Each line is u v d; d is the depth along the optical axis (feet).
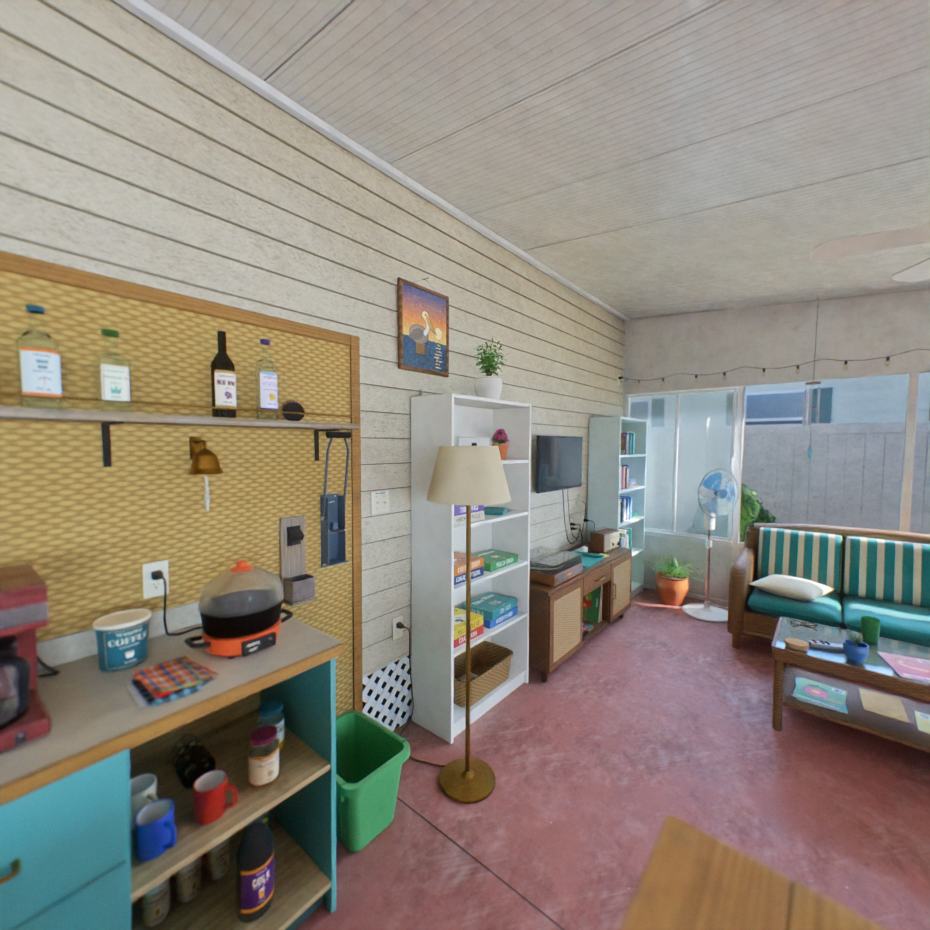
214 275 5.257
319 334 6.212
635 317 15.315
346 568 6.762
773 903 2.017
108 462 4.481
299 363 6.037
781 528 12.193
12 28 3.987
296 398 6.022
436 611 7.532
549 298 11.422
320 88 5.552
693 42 4.551
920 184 6.725
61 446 4.230
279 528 5.890
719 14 4.249
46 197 4.155
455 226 8.509
